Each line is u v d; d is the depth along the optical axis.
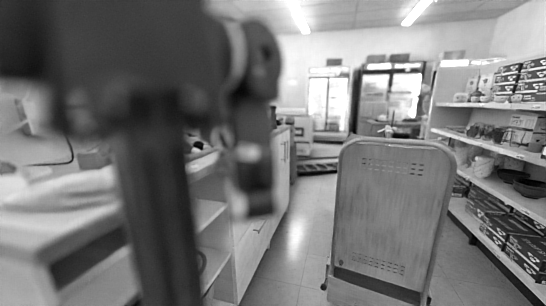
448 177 0.846
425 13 4.762
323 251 1.630
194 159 0.783
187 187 0.252
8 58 0.132
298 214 2.164
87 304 0.467
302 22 5.169
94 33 0.144
